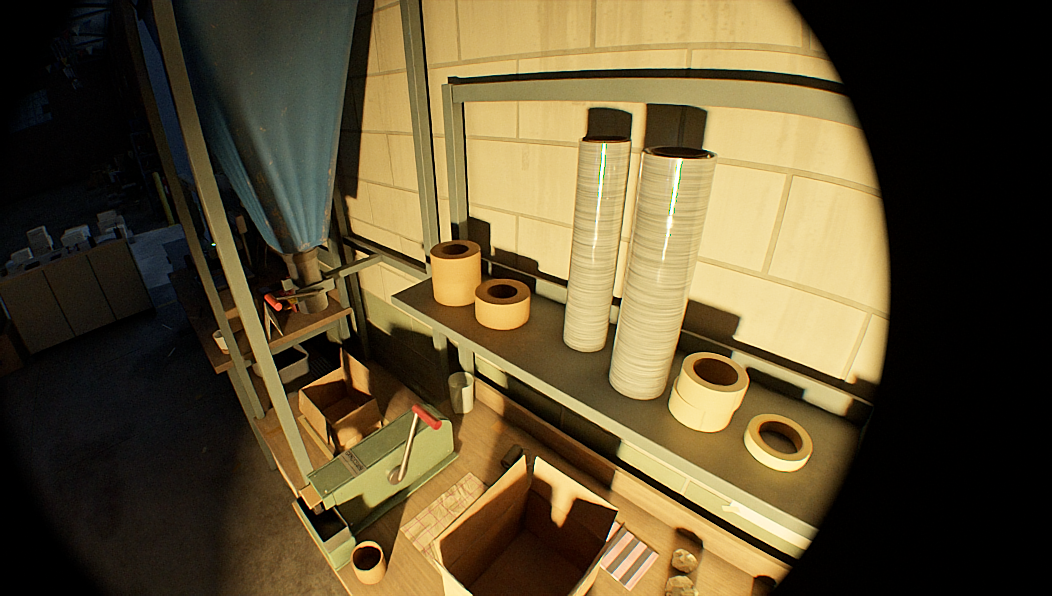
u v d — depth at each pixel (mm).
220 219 915
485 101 982
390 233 1700
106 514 2028
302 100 1096
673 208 562
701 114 685
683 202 553
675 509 982
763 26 547
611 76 786
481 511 860
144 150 8025
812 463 546
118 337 3837
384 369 2219
